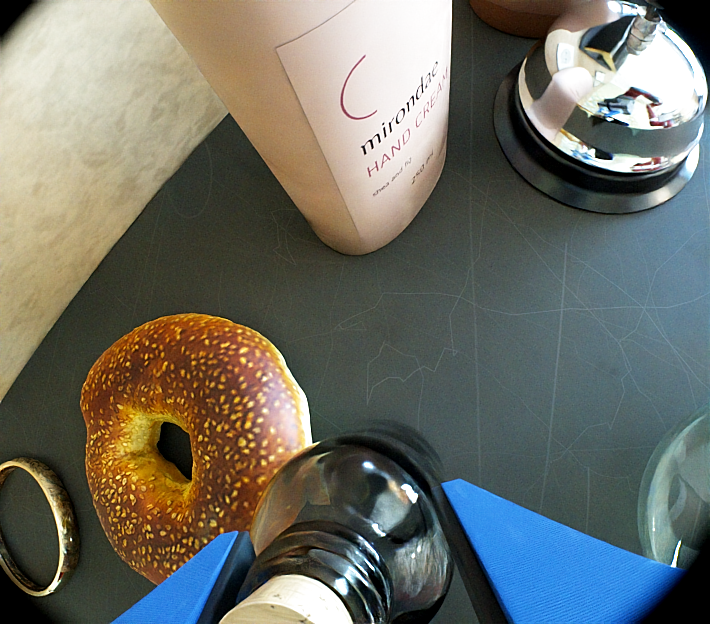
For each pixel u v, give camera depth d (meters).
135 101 0.147
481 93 0.154
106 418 0.133
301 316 0.149
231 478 0.110
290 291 0.153
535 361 0.127
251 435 0.112
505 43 0.158
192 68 0.157
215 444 0.114
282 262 0.157
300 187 0.102
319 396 0.141
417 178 0.124
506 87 0.149
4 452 0.169
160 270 0.170
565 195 0.134
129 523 0.117
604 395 0.119
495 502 0.052
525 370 0.127
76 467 0.157
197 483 0.116
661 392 0.115
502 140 0.145
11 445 0.168
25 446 0.166
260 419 0.114
